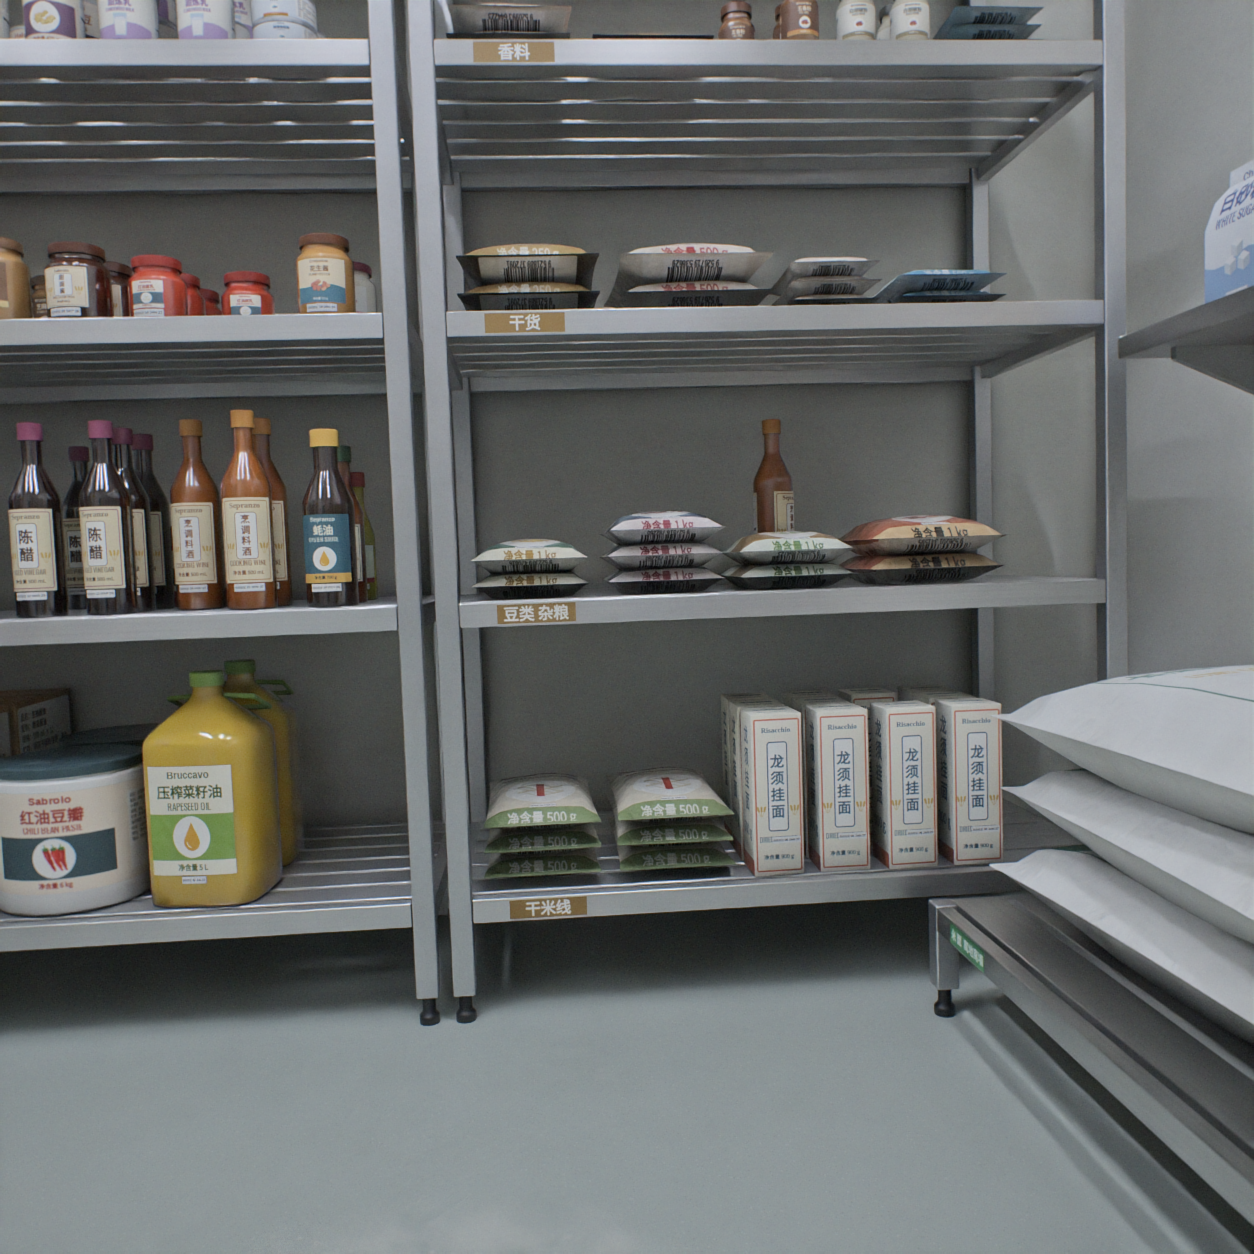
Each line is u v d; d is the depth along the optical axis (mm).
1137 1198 1075
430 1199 1115
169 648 1966
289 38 1464
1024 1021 1483
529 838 1585
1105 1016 1126
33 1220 1103
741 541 1673
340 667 1991
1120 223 1536
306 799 2002
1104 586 1568
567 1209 1090
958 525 1604
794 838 1588
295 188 1905
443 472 1486
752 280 2004
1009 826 1821
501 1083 1358
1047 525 2077
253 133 1714
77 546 1771
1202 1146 890
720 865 1660
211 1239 1061
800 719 1578
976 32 1551
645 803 1605
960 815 1604
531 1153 1195
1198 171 1754
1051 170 2034
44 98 1563
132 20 1448
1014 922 1415
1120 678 1315
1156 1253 991
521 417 1988
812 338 1695
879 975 1661
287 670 1984
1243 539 1679
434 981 1530
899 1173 1132
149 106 1602
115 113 1622
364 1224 1077
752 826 1588
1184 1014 1124
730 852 1722
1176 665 1870
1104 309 1545
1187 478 1817
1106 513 1563
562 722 2029
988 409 2015
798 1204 1085
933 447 2051
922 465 2051
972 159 1940
